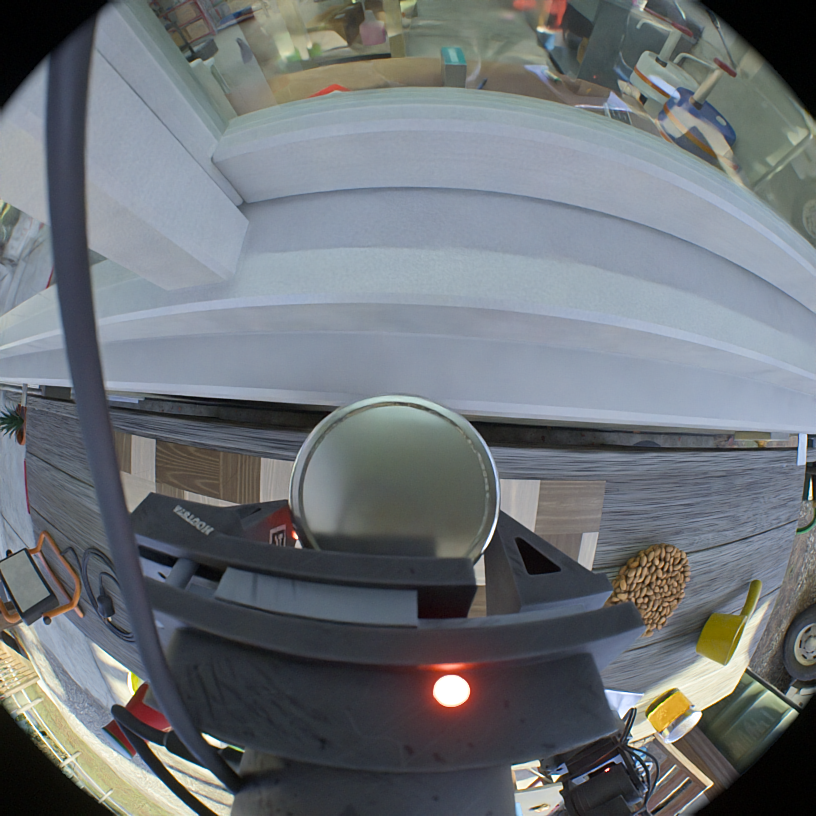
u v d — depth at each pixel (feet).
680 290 0.326
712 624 0.727
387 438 0.355
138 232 0.219
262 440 0.806
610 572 0.906
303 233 0.374
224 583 0.166
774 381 0.388
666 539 0.891
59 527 1.142
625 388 0.457
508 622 0.171
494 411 0.487
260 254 0.377
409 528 0.320
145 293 0.395
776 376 0.354
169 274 0.327
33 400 0.960
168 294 0.389
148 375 0.534
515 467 0.749
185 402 4.139
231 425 0.820
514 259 0.348
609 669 0.857
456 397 0.479
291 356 0.506
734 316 0.313
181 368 0.526
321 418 3.923
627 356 0.460
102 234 0.202
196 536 0.190
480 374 0.479
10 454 4.846
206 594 0.170
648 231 0.336
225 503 1.037
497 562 0.320
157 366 0.533
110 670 3.983
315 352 0.503
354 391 0.493
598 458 0.731
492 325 0.414
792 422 0.396
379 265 0.361
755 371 0.368
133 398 3.951
